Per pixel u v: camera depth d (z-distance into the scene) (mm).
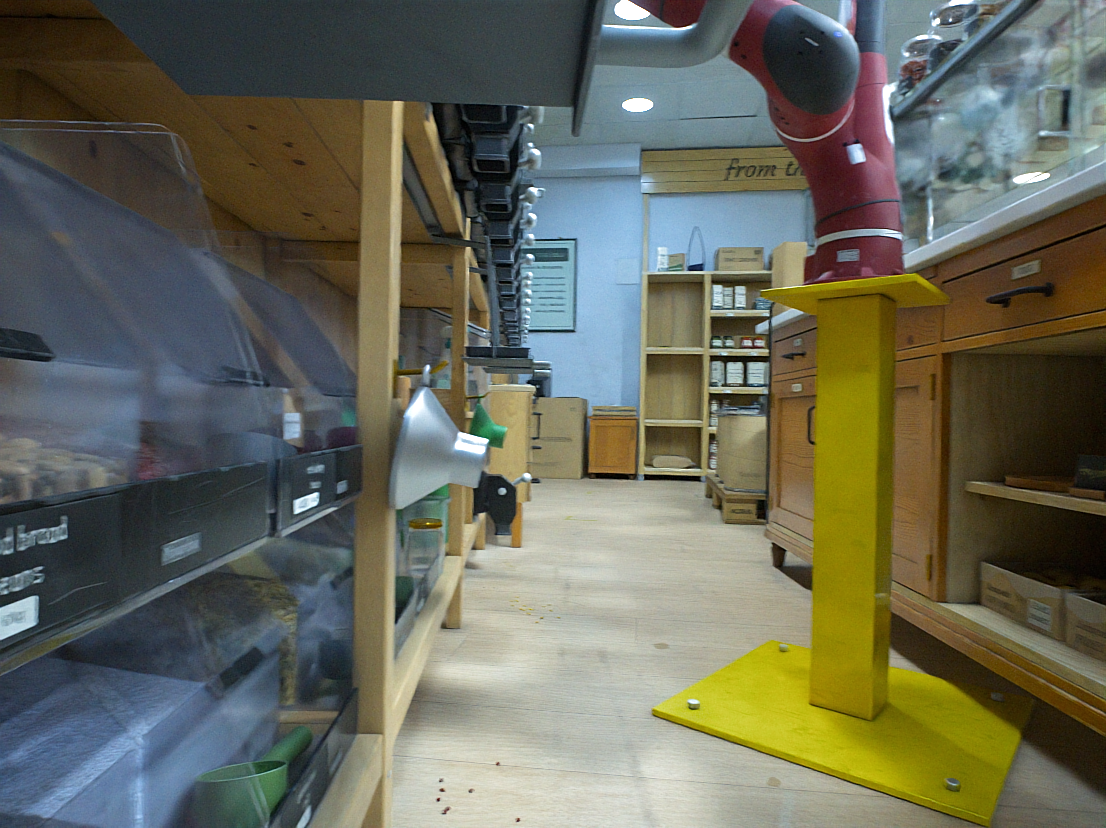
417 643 967
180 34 209
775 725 1078
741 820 839
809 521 1957
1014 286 1078
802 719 1101
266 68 229
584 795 891
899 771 938
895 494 1471
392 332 698
